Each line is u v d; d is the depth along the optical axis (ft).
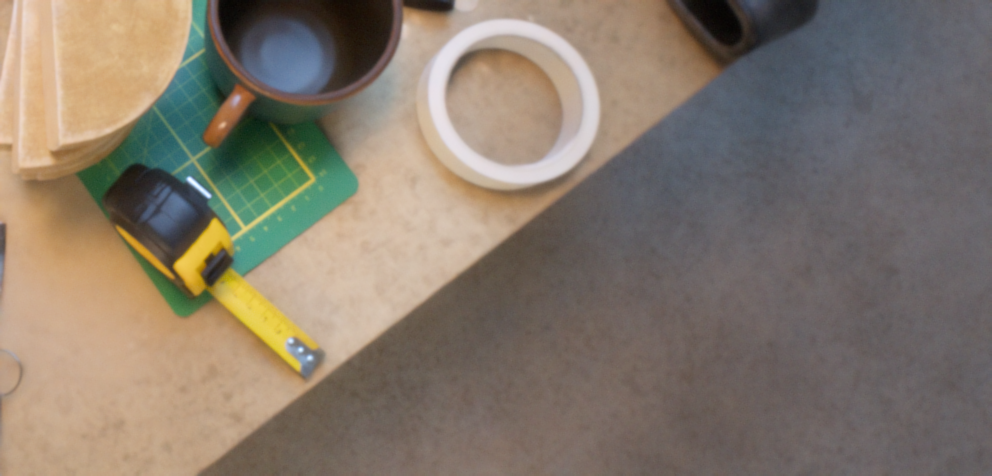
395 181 1.804
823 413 4.113
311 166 1.805
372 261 1.768
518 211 1.787
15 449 1.695
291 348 1.694
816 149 4.395
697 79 1.846
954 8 4.554
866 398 4.126
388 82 1.852
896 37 4.522
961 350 4.170
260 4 1.842
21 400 1.716
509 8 1.886
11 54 1.568
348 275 1.763
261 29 1.843
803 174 4.367
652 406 4.129
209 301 1.754
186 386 1.718
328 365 1.724
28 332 1.745
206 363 1.727
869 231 4.300
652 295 4.244
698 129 4.425
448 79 1.852
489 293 4.254
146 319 1.748
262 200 1.790
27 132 1.459
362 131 1.829
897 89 4.460
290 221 1.780
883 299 4.227
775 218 4.320
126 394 1.716
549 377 4.164
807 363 4.165
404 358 4.190
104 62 1.407
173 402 1.712
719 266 4.271
